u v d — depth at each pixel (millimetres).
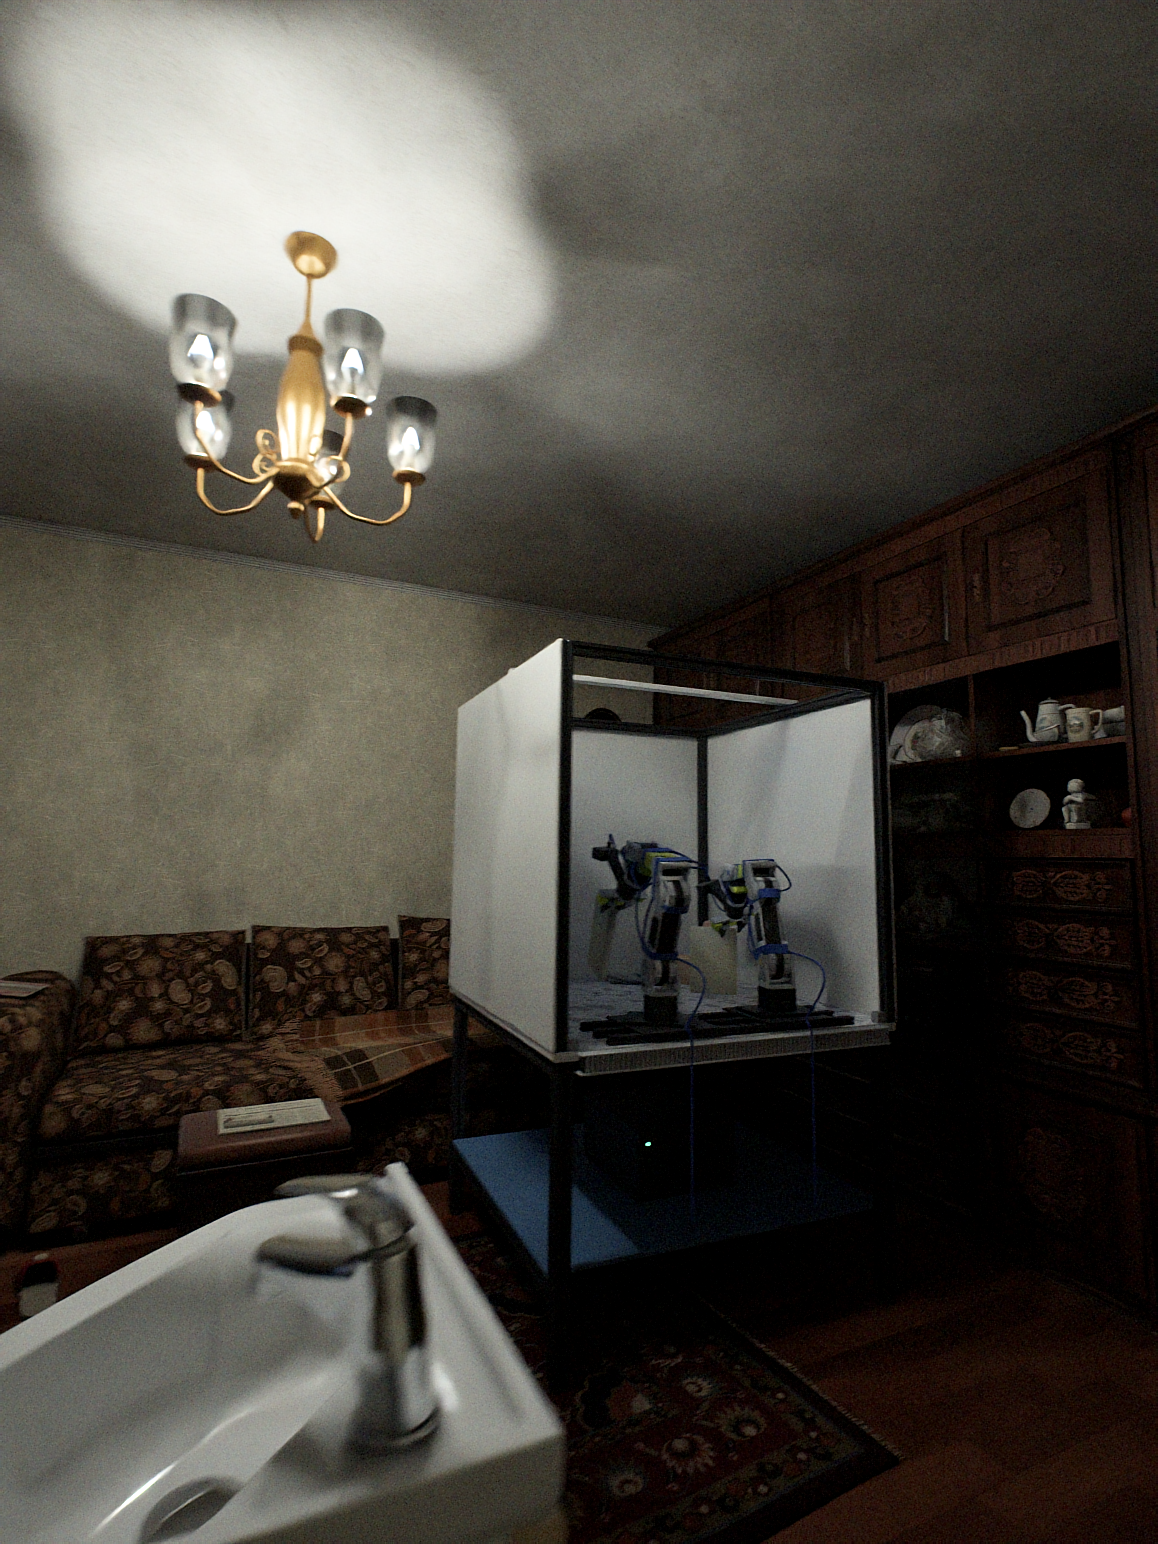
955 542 2600
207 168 1512
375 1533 376
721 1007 2230
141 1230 2305
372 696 3700
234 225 1649
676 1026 1828
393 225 1643
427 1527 387
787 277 1772
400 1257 455
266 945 3086
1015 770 2561
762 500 2871
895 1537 1297
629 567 3553
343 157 1484
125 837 3194
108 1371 552
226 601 3455
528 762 1942
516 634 4064
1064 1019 2162
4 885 3001
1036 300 1832
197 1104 2327
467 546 3341
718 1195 2075
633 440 2473
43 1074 2297
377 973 3173
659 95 1354
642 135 1429
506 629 4042
